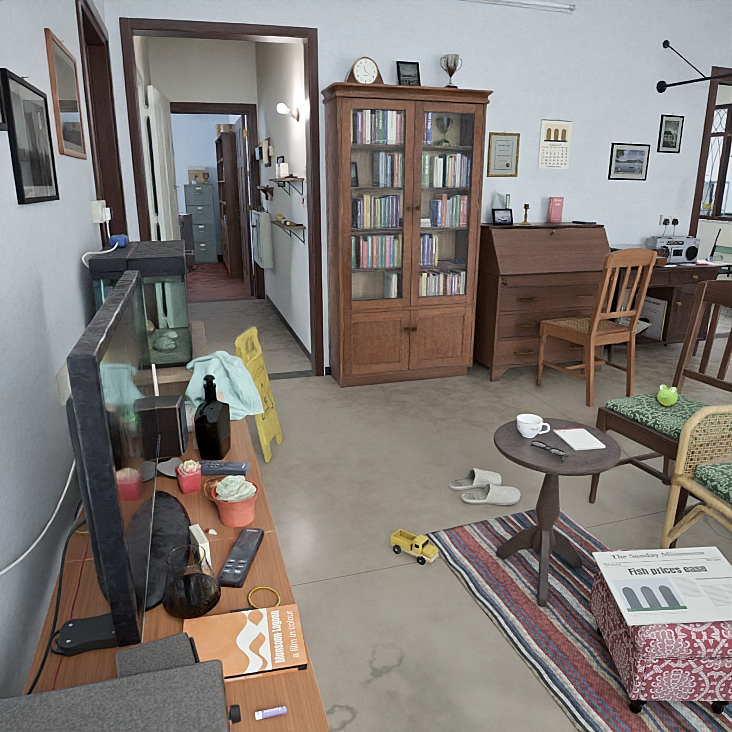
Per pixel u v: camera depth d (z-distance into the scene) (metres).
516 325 3.902
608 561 1.601
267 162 5.551
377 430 3.201
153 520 1.207
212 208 9.639
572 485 2.610
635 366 4.314
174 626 0.939
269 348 4.778
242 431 1.691
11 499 1.067
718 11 4.154
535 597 1.890
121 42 3.144
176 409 1.482
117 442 0.774
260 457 2.884
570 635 1.723
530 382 3.967
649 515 2.363
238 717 0.534
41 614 1.167
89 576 1.057
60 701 0.509
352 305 3.663
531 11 3.761
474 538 2.214
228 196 7.915
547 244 3.883
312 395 3.726
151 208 4.579
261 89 5.785
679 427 2.044
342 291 3.614
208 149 9.909
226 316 5.923
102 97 3.117
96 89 3.096
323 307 3.962
